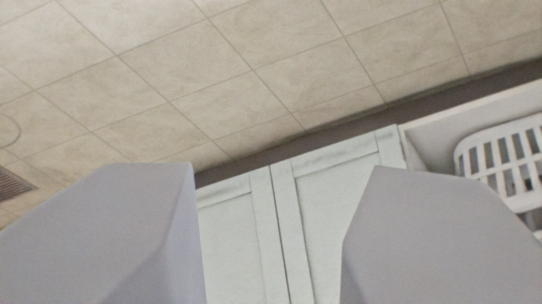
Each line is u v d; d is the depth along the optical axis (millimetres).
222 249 2079
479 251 87
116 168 108
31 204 2352
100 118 1993
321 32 1794
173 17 1685
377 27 1801
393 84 2019
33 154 2104
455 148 2116
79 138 2063
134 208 97
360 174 1990
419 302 77
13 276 83
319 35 1803
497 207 97
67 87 1858
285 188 2056
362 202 97
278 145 2224
